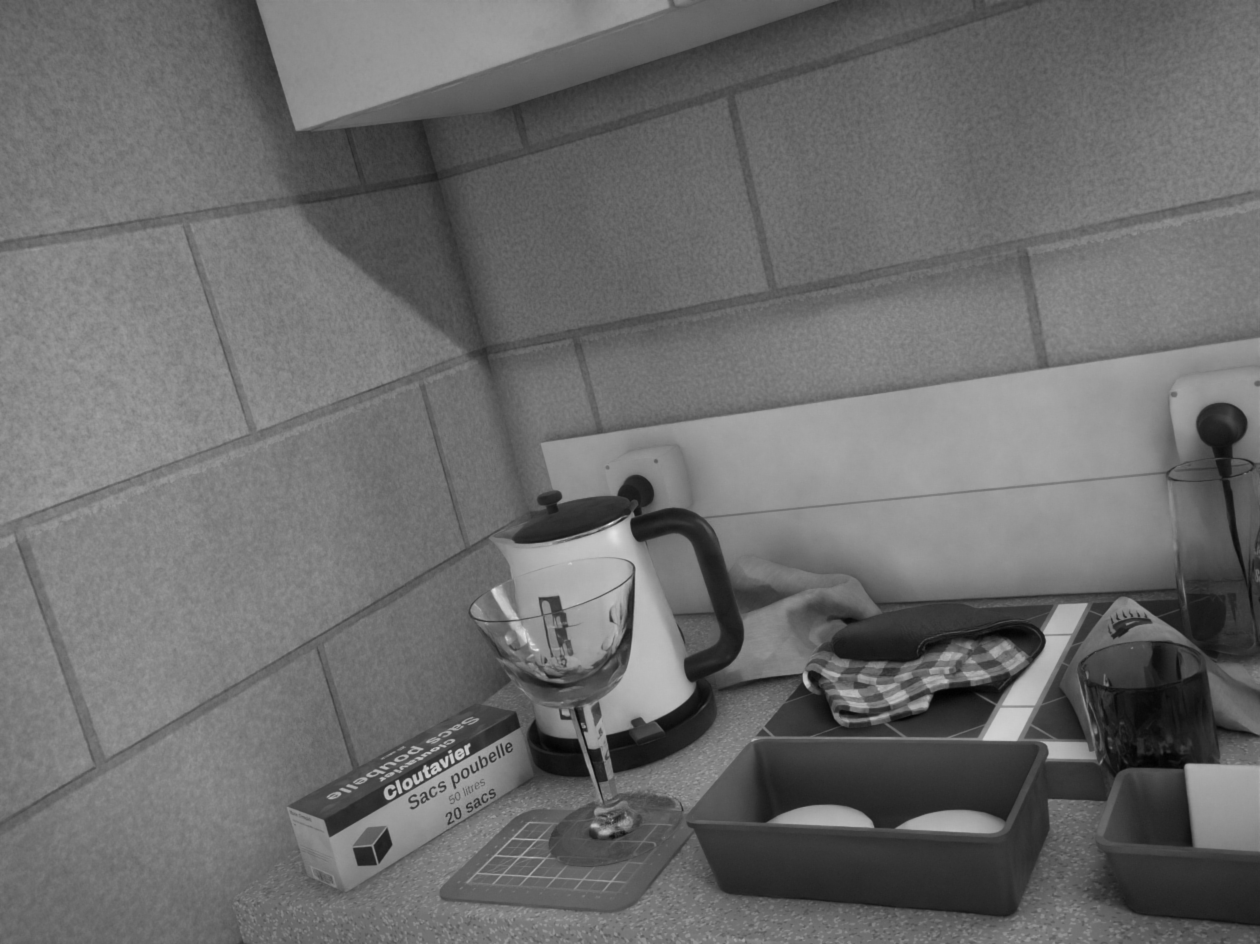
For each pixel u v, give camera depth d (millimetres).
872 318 1354
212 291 1254
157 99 1229
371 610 1383
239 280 1283
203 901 1174
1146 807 875
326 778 1306
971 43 1235
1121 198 1213
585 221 1481
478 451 1563
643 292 1471
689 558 1531
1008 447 1315
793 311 1392
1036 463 1307
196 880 1170
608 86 1421
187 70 1263
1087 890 849
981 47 1232
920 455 1361
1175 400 1180
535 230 1515
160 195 1218
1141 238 1214
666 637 1209
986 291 1292
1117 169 1207
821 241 1356
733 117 1364
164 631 1167
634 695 1182
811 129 1328
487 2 1095
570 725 1192
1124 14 1171
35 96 1125
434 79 1140
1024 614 1309
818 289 1372
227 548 1234
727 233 1403
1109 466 1275
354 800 1100
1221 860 773
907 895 867
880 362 1363
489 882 1040
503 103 1433
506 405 1606
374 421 1418
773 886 917
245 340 1281
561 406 1568
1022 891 852
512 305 1560
